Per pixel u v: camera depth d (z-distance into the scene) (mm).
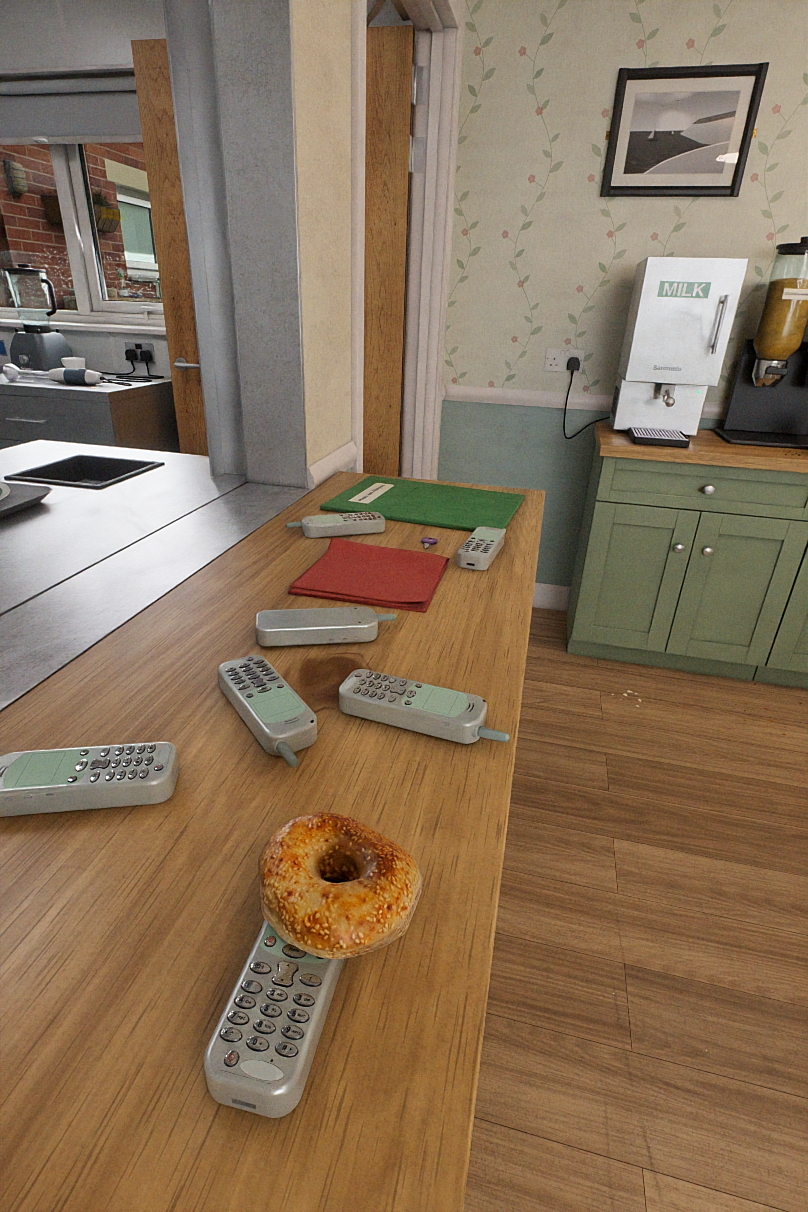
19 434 2512
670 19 1949
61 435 2467
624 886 1500
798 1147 1040
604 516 2176
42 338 2641
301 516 1070
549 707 2165
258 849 420
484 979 344
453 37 1963
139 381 2614
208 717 550
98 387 2425
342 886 329
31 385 2422
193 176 1072
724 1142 1042
